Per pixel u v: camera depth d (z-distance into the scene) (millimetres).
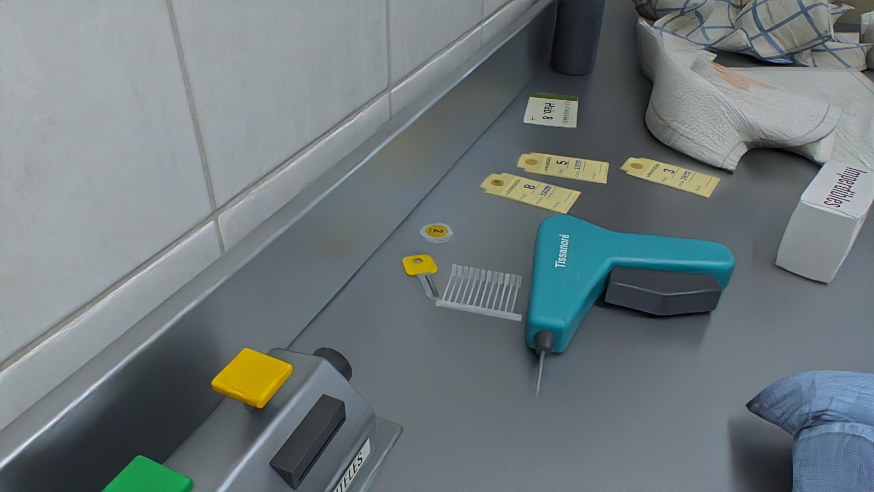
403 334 398
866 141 621
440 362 378
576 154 605
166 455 306
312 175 420
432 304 422
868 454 252
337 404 288
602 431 339
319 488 273
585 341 395
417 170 504
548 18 761
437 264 459
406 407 350
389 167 455
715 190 552
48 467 243
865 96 715
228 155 339
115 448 273
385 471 317
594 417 346
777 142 586
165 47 283
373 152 428
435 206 525
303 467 267
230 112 332
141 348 274
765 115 595
